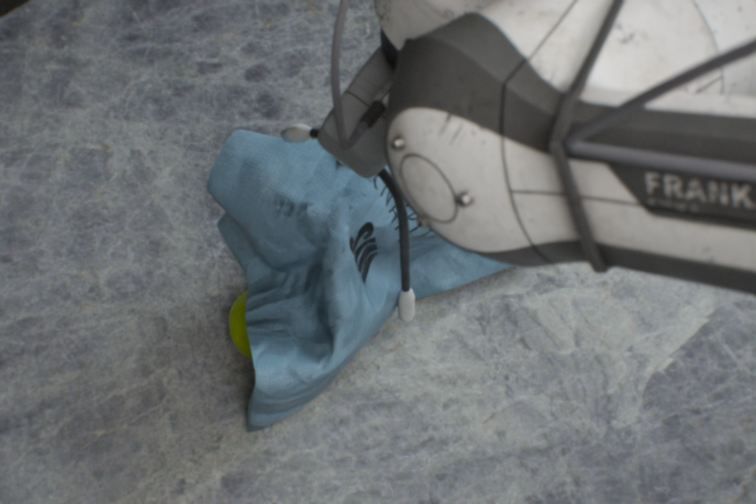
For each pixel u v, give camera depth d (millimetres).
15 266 954
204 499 858
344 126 547
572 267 976
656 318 954
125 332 927
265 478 869
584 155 339
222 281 955
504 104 368
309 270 833
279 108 1050
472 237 407
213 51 1081
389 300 852
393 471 876
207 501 858
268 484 866
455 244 427
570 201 357
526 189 373
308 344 817
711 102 327
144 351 919
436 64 387
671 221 338
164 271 957
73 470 866
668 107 335
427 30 509
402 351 928
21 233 970
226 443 882
